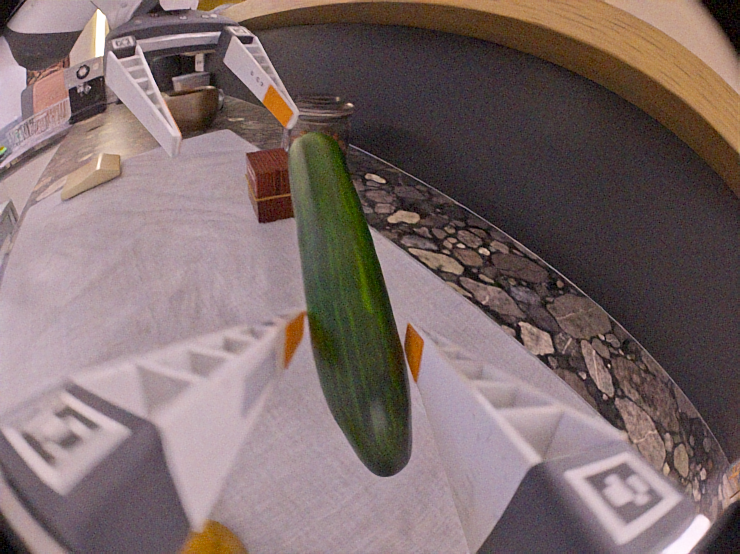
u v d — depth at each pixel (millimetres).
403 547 108
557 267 312
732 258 109
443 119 345
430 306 239
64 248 215
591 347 230
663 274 198
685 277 173
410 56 327
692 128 80
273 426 152
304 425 155
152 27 110
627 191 207
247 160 275
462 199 382
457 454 52
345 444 151
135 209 280
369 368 102
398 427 100
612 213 231
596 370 209
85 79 611
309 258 128
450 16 174
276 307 215
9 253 184
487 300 256
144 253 231
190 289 213
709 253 138
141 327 178
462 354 84
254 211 294
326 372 108
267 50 547
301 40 455
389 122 413
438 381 75
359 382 100
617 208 224
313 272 124
